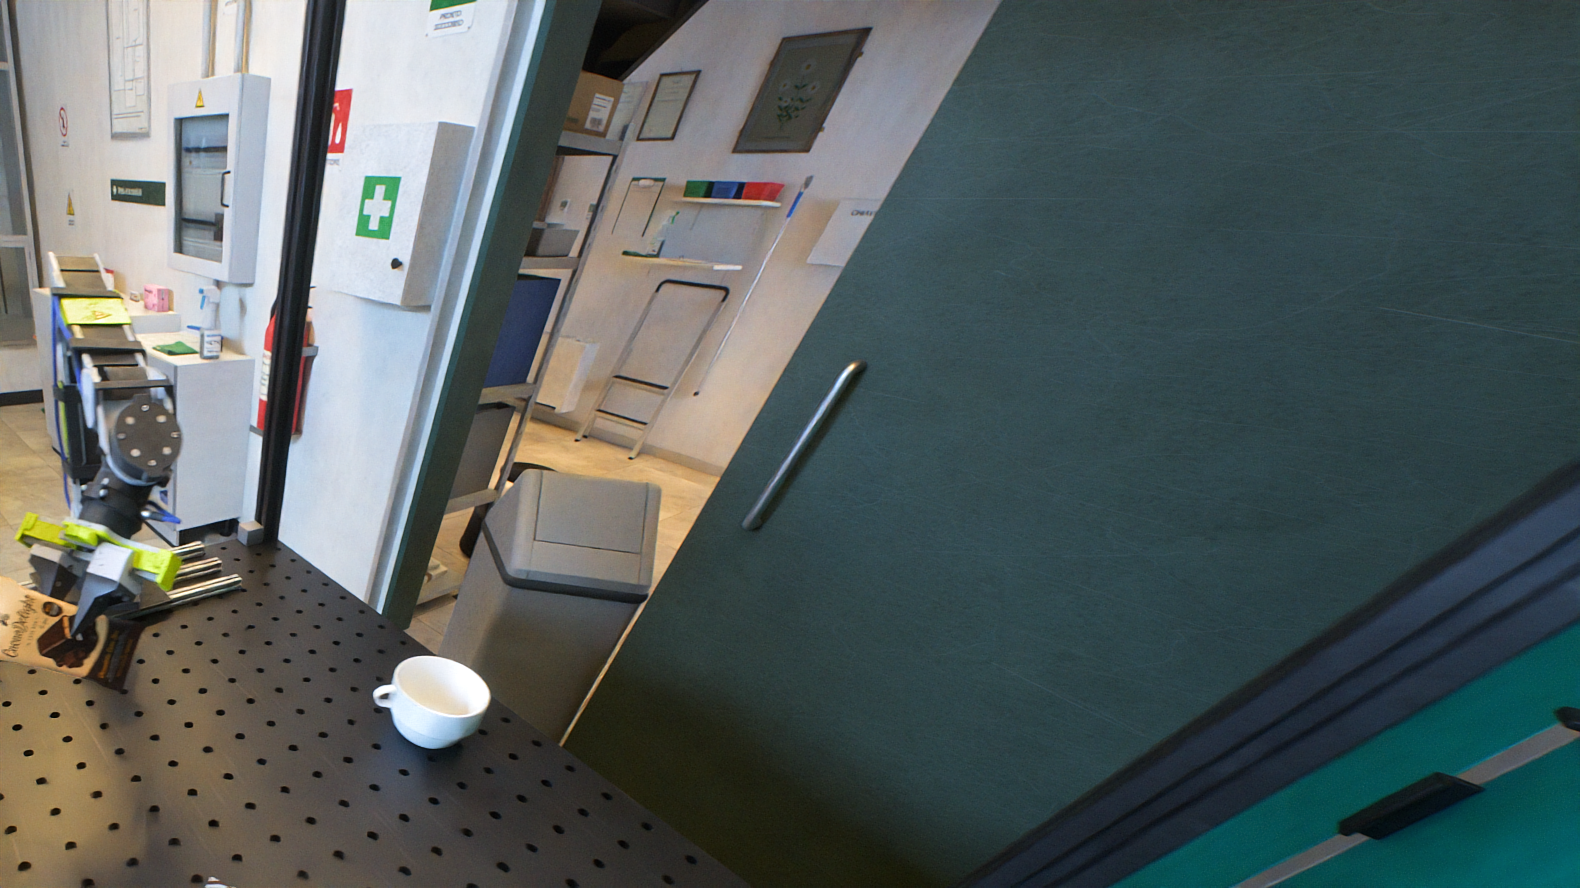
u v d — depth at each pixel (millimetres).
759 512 1176
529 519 1535
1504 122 617
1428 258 662
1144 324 812
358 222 1730
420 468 1962
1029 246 869
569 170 4363
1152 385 820
